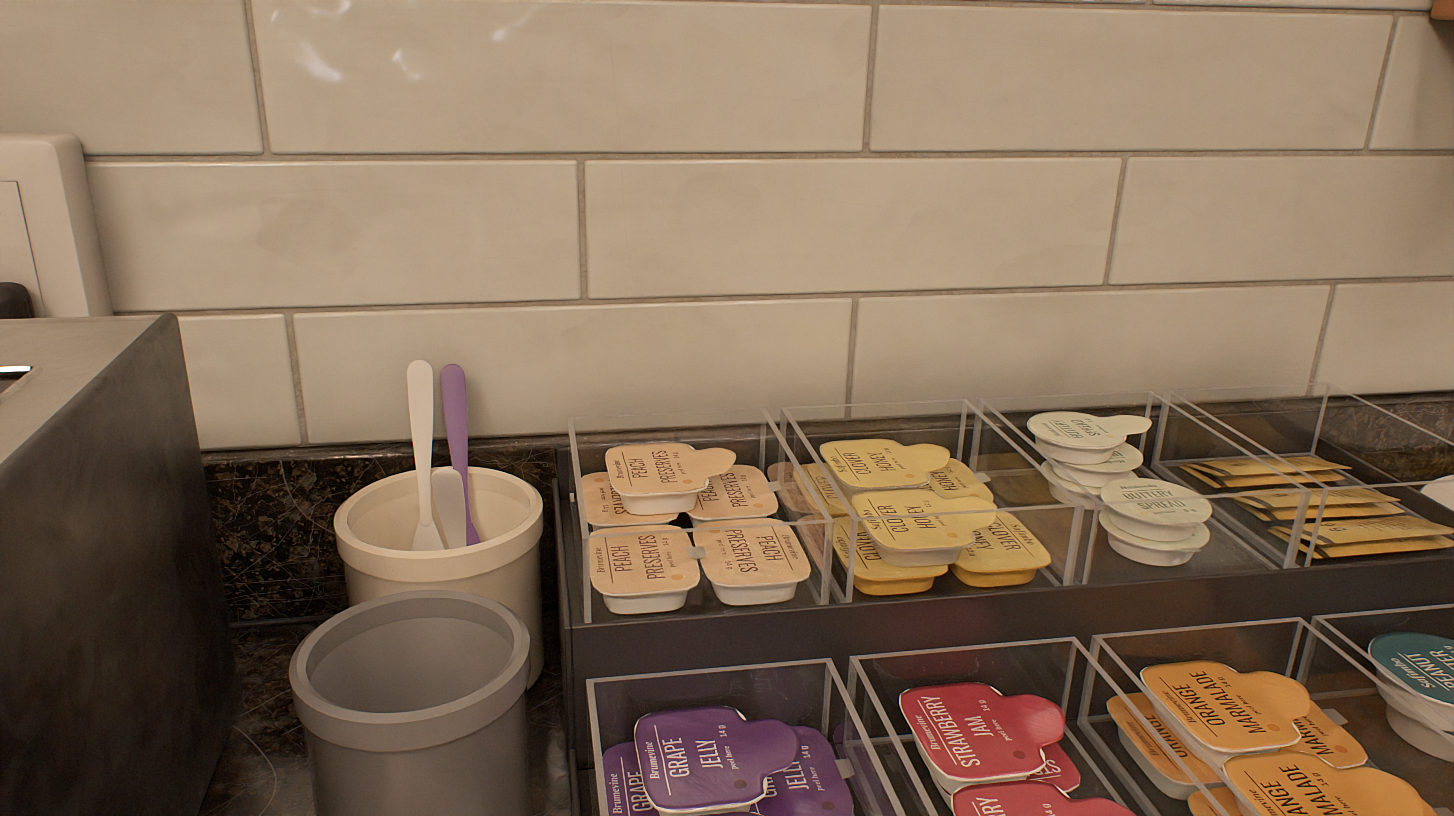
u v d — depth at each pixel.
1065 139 0.595
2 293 0.482
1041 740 0.447
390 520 0.560
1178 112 0.601
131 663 0.380
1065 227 0.614
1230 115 0.607
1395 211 0.648
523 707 0.421
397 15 0.514
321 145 0.529
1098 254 0.624
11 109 0.500
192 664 0.445
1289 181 0.629
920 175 0.588
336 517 0.517
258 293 0.549
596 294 0.580
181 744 0.428
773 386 0.618
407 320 0.567
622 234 0.571
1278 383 0.679
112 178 0.518
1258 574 0.505
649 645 0.460
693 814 0.413
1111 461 0.577
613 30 0.533
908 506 0.521
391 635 0.451
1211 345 0.660
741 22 0.543
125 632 0.375
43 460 0.319
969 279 0.615
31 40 0.491
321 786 0.400
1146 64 0.588
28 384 0.369
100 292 0.525
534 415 0.599
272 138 0.524
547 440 0.600
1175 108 0.600
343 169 0.535
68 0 0.488
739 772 0.426
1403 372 0.692
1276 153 0.623
